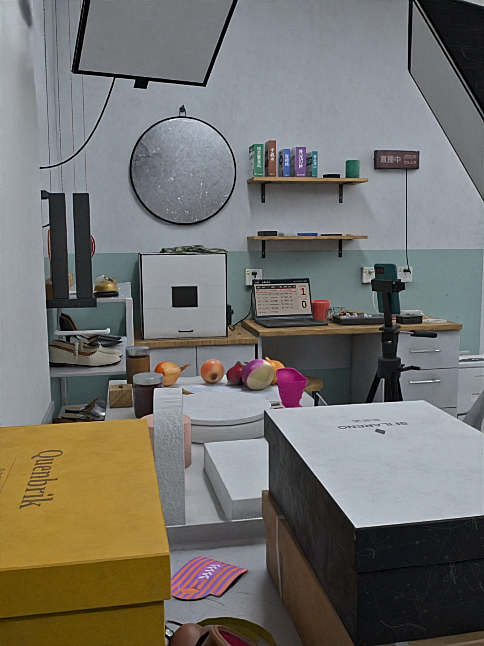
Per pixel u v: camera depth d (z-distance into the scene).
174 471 0.930
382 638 0.439
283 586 0.651
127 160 3.189
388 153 3.399
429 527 0.428
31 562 0.377
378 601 0.434
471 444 0.586
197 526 0.777
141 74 1.768
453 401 3.193
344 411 0.704
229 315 2.998
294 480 0.580
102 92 3.123
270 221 3.366
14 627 0.379
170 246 3.285
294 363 3.473
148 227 3.252
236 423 1.328
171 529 0.771
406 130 3.440
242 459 1.093
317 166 3.233
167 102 3.188
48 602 0.377
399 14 3.349
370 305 3.532
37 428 0.648
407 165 3.428
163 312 2.880
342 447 0.582
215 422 1.319
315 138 3.352
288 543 0.608
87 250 1.906
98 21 1.586
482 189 1.393
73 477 0.513
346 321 3.107
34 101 1.740
